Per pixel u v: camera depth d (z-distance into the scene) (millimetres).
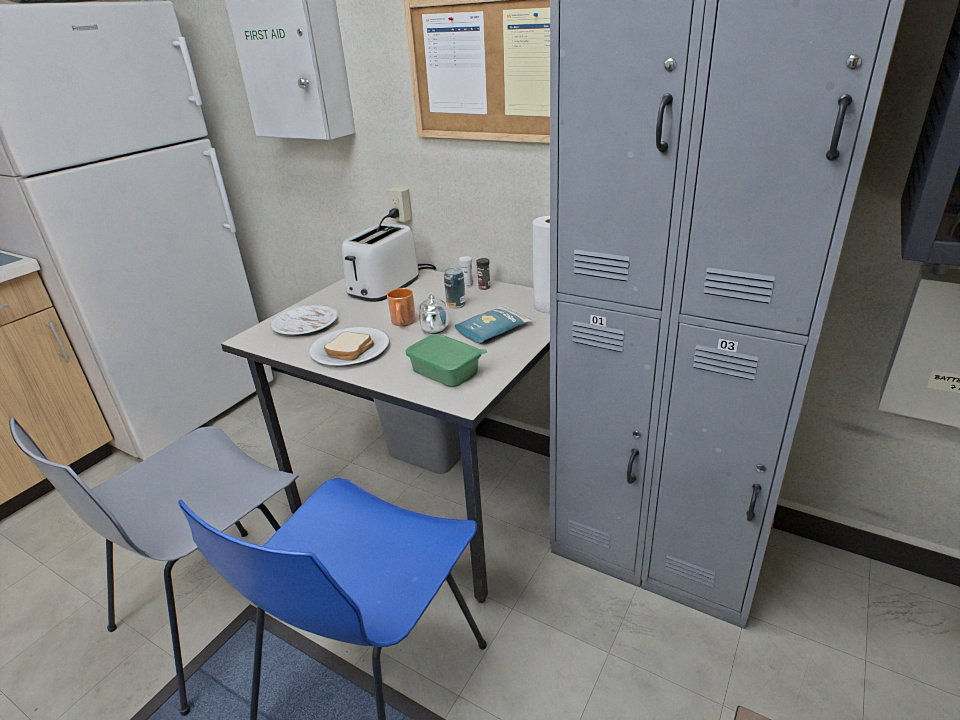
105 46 2034
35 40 1863
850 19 984
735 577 1638
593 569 1933
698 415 1467
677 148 1212
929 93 1327
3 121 1837
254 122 2216
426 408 1486
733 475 1494
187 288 2488
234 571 1166
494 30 1745
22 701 1659
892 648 1644
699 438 1495
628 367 1506
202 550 1238
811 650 1653
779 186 1148
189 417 2627
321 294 2131
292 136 2151
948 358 1455
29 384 2215
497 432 2517
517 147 1888
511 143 1893
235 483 1708
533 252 1842
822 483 1880
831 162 1088
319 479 2393
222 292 2637
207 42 2357
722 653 1661
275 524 1728
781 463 1412
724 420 1437
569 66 1246
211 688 1660
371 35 1972
